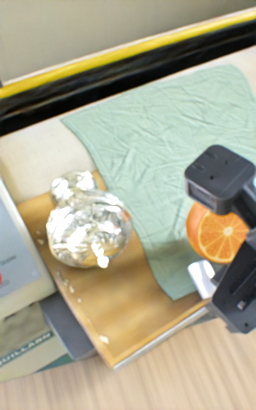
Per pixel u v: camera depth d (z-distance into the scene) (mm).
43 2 828
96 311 519
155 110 740
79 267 549
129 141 709
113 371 529
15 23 824
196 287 545
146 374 528
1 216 536
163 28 1068
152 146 720
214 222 516
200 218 509
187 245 589
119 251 540
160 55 869
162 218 620
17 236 535
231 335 566
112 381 520
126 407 500
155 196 648
